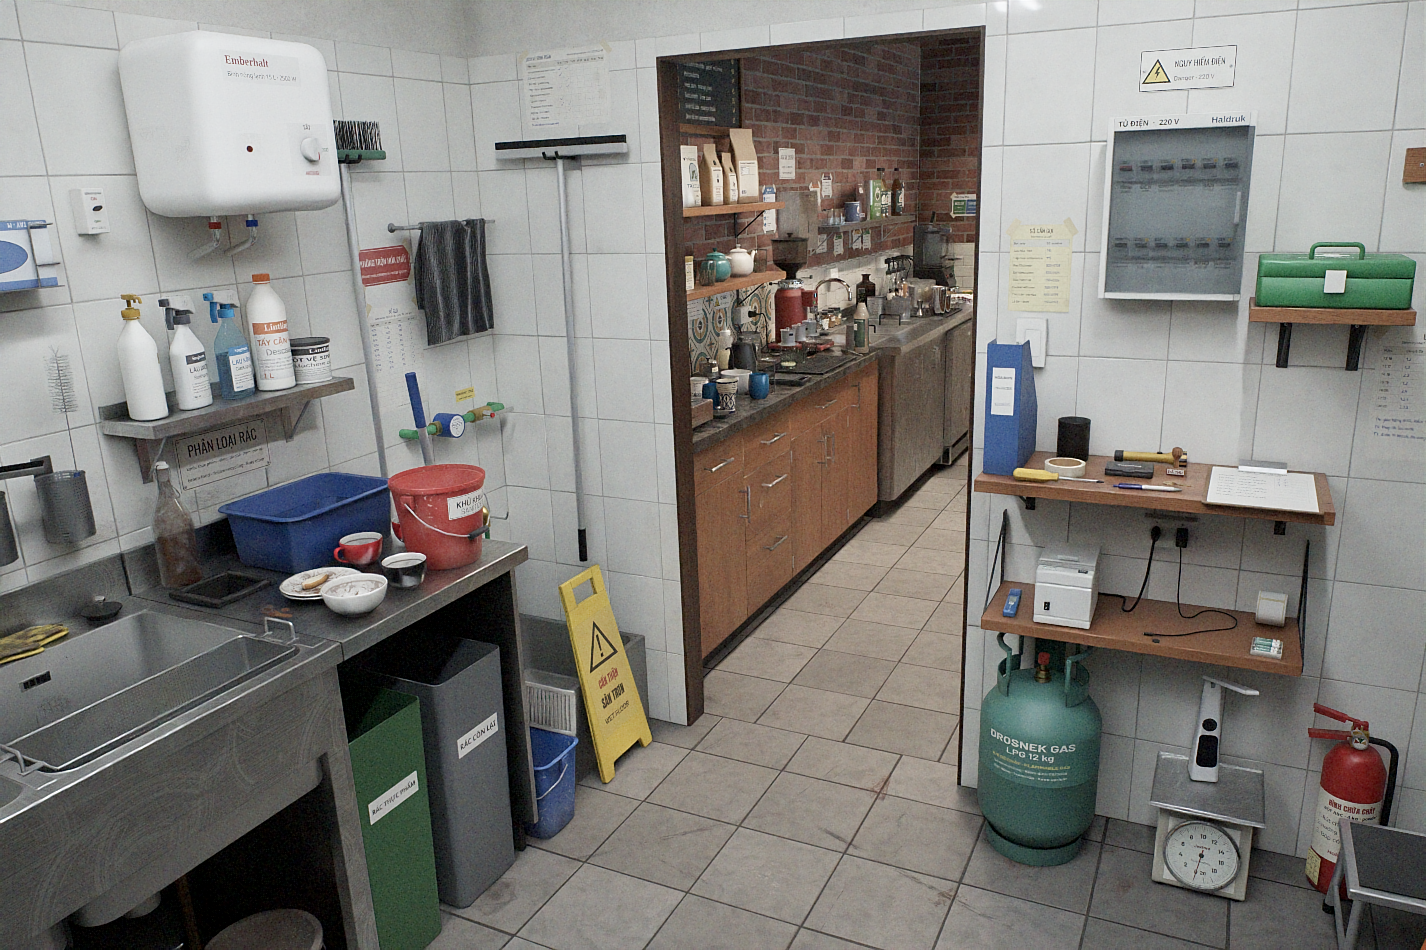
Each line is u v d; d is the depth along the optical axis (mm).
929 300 6911
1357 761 2376
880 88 6572
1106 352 2512
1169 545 2527
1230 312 2369
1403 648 2388
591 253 3084
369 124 2728
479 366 3282
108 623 2111
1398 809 2483
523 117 3065
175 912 2447
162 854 1674
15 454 2027
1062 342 2552
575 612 3032
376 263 2845
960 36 2538
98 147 2120
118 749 1616
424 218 2999
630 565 3317
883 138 6708
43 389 2064
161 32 2219
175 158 2088
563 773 2778
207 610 2162
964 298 6751
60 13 2024
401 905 2322
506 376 3342
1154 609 2551
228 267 2426
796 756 3182
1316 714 2511
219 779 1763
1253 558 2484
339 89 2676
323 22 2606
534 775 2741
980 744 2675
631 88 2887
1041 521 2691
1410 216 2169
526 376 3306
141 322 2242
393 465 2977
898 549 4934
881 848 2727
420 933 2393
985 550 2779
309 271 2641
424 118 2961
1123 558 2622
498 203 3183
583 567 3405
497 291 3270
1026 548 2727
